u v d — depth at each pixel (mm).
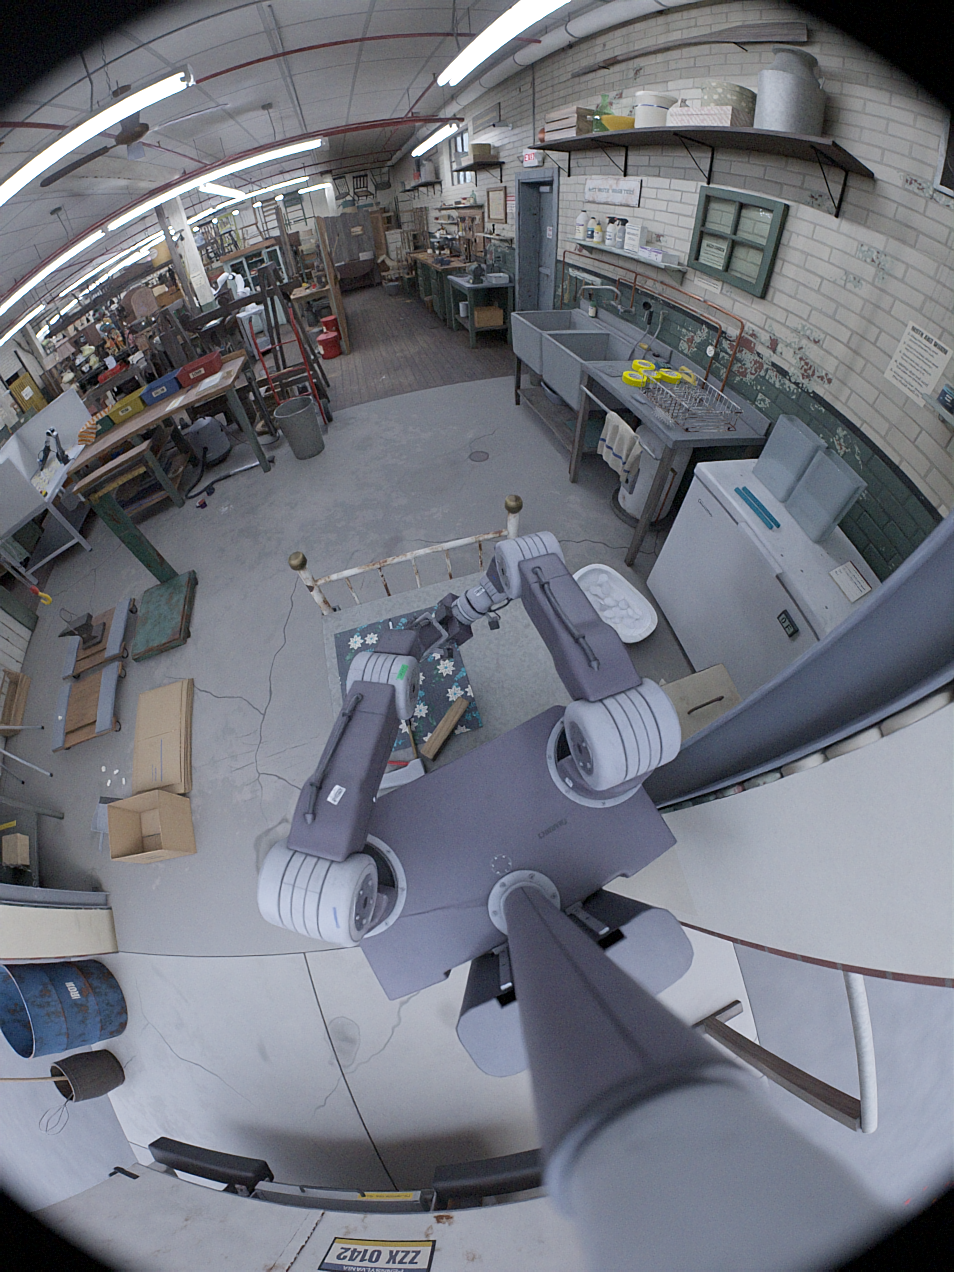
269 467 2836
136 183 1158
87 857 1418
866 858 214
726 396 1577
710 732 529
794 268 817
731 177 725
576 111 872
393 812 492
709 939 1235
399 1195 465
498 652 1045
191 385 2262
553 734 532
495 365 3584
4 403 2744
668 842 451
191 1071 905
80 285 4474
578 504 2432
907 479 829
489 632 1075
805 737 339
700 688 1235
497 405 3110
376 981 1245
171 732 1730
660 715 378
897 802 186
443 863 458
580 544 2262
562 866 449
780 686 369
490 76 1005
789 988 1037
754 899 386
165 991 1118
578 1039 69
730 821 435
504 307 3733
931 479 726
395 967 392
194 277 2940
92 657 1938
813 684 318
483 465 2665
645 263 1583
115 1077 715
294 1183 612
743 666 1432
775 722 386
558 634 454
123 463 1440
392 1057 1067
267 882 312
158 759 1657
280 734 1785
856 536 1159
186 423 3175
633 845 454
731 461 1358
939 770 148
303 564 965
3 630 1900
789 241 747
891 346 641
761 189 659
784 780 327
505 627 1080
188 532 2584
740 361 1392
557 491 2499
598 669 415
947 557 149
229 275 3321
